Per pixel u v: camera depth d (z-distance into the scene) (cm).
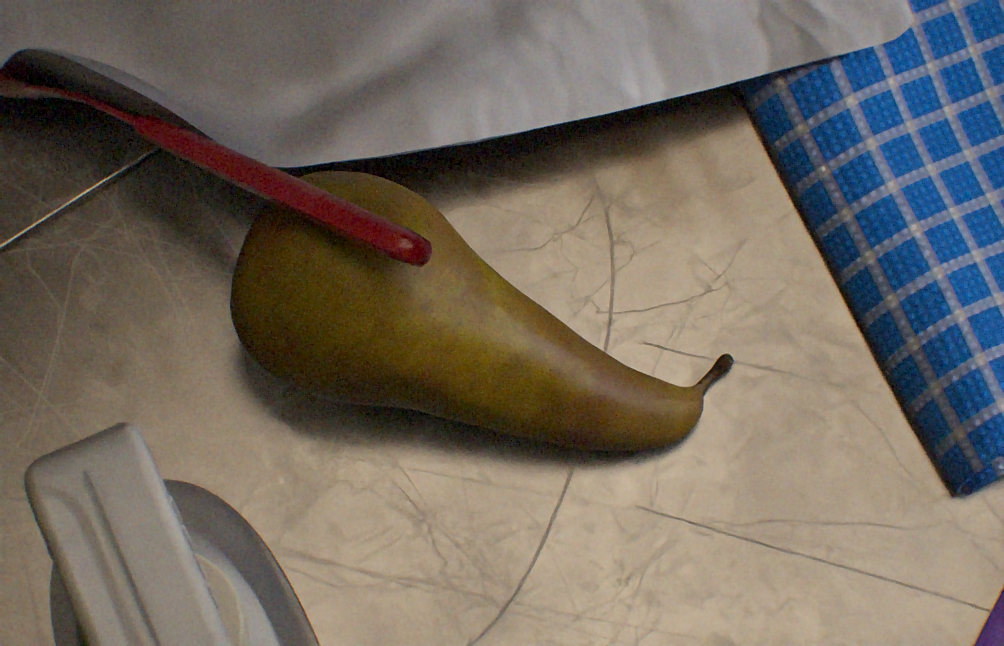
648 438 80.8
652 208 84.1
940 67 84.3
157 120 78.9
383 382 78.3
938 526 82.1
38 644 80.8
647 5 82.2
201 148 78.0
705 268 83.7
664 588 81.5
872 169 82.9
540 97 81.1
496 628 81.2
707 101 84.9
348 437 82.4
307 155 80.3
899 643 81.3
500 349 78.5
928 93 84.1
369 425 82.5
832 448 82.6
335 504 81.9
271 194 76.7
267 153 80.5
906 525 82.1
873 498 82.3
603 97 81.4
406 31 83.5
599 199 84.1
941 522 82.1
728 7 82.4
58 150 84.1
